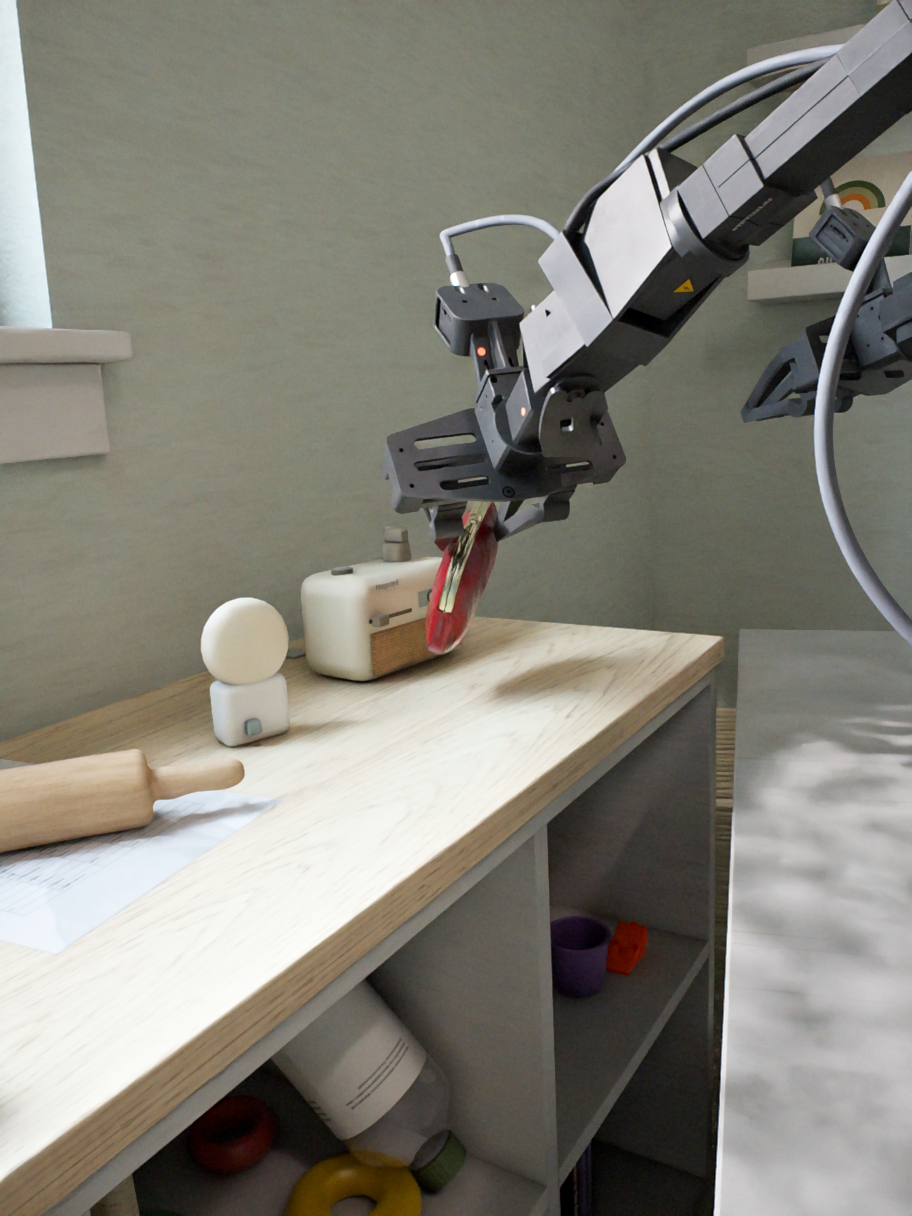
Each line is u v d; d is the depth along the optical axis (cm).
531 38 128.2
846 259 72.0
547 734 63.6
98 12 72.1
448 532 61.9
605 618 160.9
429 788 55.7
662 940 91.1
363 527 104.1
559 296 47.6
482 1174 64.2
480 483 60.5
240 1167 64.9
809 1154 30.6
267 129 88.1
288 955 39.3
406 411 109.4
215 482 85.6
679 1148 96.8
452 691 74.1
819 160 39.4
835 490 32.7
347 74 97.0
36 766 50.1
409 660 79.3
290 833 50.7
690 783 88.4
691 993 92.6
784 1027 37.0
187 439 82.6
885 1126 31.6
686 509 172.4
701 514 171.1
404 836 49.7
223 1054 35.6
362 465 103.3
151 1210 54.9
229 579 87.8
